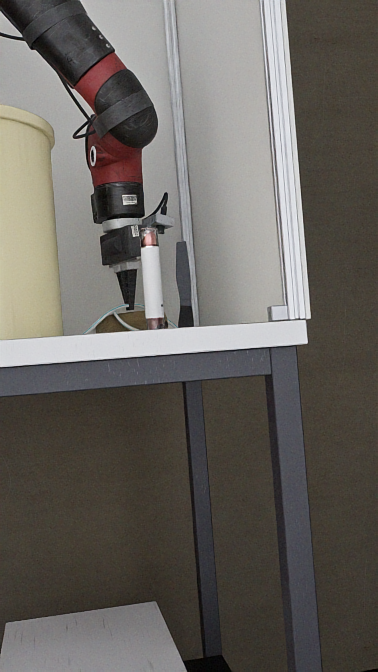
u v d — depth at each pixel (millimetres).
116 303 1368
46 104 1358
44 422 1544
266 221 927
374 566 1713
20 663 1048
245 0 950
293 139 815
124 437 1584
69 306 1351
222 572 1623
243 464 1647
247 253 1023
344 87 1752
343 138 1745
